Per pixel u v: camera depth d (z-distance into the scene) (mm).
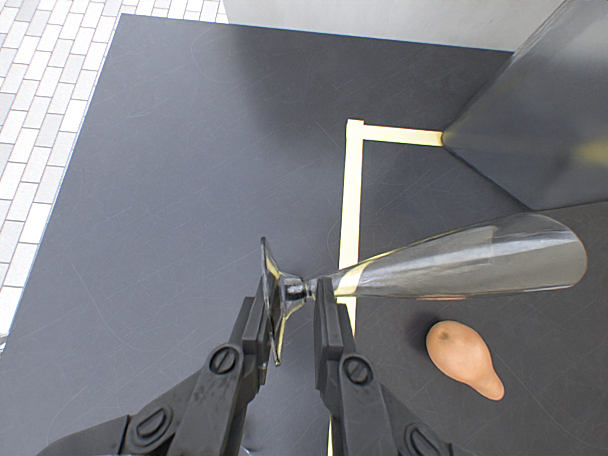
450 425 287
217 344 302
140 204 342
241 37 414
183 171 355
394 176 360
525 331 313
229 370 67
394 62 408
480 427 287
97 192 345
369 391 62
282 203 347
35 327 302
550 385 299
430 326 312
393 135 376
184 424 53
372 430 54
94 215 337
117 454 53
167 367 295
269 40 414
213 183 351
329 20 530
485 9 480
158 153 361
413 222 344
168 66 397
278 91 390
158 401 62
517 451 282
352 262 329
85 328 303
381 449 51
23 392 286
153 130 370
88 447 54
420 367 300
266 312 85
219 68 399
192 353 299
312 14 521
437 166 365
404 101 391
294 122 378
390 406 63
